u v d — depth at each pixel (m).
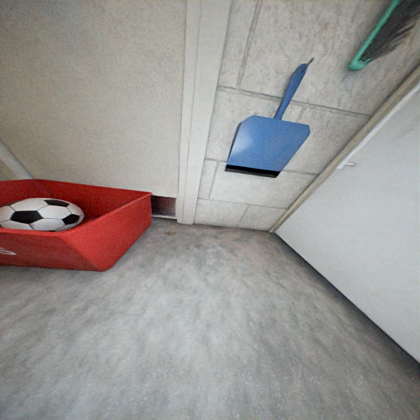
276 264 0.417
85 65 0.282
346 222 0.319
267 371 0.185
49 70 0.288
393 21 0.199
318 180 0.432
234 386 0.168
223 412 0.149
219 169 0.425
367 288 0.262
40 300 0.232
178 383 0.165
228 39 0.240
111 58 0.274
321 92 0.290
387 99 0.297
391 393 0.181
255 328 0.235
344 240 0.317
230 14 0.222
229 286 0.314
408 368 0.210
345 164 0.324
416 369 0.210
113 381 0.160
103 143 0.396
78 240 0.202
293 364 0.196
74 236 0.193
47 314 0.214
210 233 0.558
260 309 0.270
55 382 0.153
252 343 0.214
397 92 0.281
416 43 0.240
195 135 0.343
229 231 0.601
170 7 0.231
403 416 0.163
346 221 0.320
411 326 0.206
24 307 0.219
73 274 0.289
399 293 0.223
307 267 0.423
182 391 0.159
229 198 0.512
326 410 0.160
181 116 0.345
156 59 0.275
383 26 0.213
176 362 0.182
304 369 0.192
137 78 0.295
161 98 0.319
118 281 0.288
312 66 0.262
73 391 0.149
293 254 0.486
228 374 0.178
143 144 0.396
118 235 0.311
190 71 0.263
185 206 0.529
